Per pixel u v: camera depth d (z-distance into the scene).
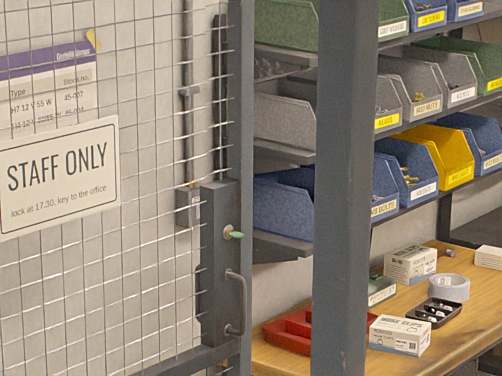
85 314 2.685
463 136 3.724
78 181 2.577
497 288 3.828
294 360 3.313
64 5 2.711
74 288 2.924
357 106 1.559
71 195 2.571
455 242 4.207
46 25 2.684
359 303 1.664
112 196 2.659
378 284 3.672
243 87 2.877
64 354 2.946
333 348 1.667
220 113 2.867
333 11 1.526
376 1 1.541
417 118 3.423
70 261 2.895
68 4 2.720
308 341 3.413
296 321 3.499
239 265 3.012
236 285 3.021
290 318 3.479
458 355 3.413
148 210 3.068
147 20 2.922
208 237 2.928
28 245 2.780
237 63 2.860
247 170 2.954
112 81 2.876
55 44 2.715
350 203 1.594
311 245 3.184
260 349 3.364
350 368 1.682
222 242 2.946
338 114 1.563
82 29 2.501
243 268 3.026
